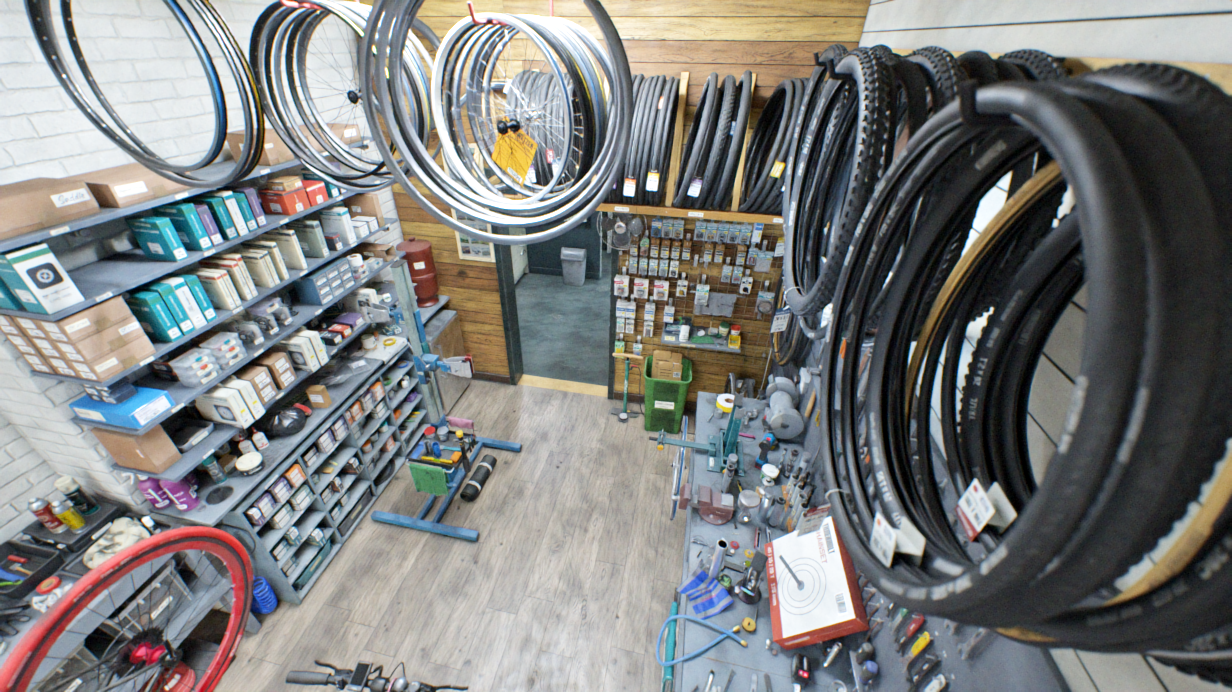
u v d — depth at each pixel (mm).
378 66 1072
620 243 3184
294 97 1857
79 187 1559
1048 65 939
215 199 1979
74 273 1767
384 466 3561
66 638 1717
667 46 2717
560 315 5605
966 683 1056
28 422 1907
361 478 3239
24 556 1954
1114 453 349
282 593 2684
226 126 1354
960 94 501
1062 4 1057
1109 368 345
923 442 953
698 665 1662
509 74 2980
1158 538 400
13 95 1591
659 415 3824
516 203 1664
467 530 3075
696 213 2689
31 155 1652
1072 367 906
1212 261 335
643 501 3357
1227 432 362
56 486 1926
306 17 1689
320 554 2860
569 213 1325
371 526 3169
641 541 3090
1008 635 626
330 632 2603
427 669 2454
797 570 1795
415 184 3544
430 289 3736
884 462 878
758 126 2830
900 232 962
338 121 3010
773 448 2535
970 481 895
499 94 3058
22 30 1592
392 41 1081
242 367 2329
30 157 1650
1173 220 353
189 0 1208
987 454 925
